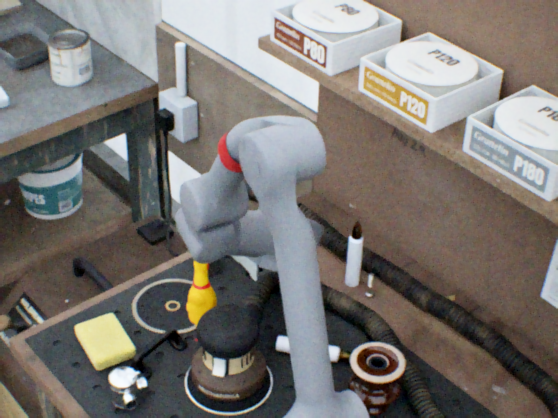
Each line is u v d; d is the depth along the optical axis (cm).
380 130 152.7
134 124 209.1
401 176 152.9
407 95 123.2
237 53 245.3
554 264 133.3
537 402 133.4
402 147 150.0
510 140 112.1
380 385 125.3
